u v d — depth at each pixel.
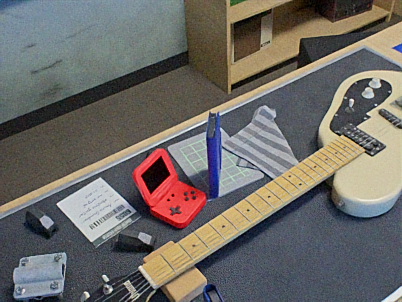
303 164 0.888
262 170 0.944
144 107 2.704
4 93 2.413
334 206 0.879
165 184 0.884
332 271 0.779
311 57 2.168
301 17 3.240
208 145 0.810
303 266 0.788
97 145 2.482
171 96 2.770
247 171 0.951
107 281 0.735
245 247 0.821
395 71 1.188
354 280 0.765
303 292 0.753
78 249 0.833
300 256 0.802
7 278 0.795
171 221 0.849
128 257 0.816
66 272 0.799
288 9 3.246
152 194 0.861
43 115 2.612
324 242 0.821
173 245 0.766
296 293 0.752
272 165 0.955
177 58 2.936
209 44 2.692
